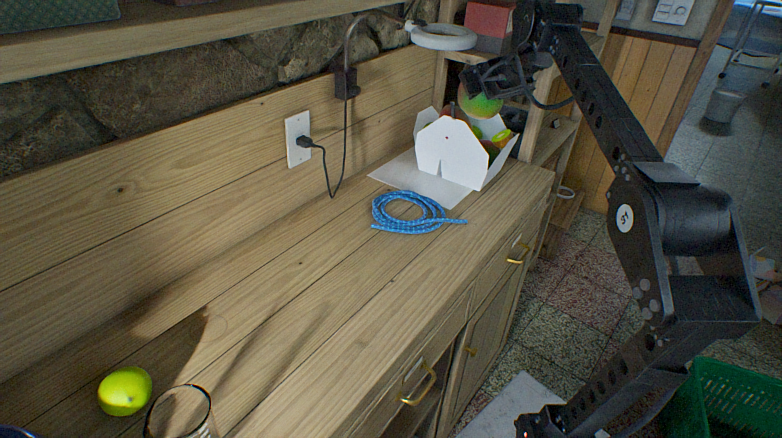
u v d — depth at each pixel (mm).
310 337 788
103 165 688
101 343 754
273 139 961
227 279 894
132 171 730
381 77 1202
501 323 1535
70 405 663
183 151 793
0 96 587
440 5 1333
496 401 867
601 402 500
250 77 895
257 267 928
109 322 791
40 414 649
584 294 2169
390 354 768
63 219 670
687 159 3464
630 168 430
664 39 2199
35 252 655
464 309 1033
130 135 729
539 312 2054
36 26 430
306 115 1005
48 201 644
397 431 1158
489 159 1195
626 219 417
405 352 794
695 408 1417
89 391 682
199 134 807
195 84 789
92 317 767
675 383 431
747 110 4456
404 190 1177
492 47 1362
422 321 833
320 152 1107
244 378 715
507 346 1884
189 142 796
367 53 1151
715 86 5051
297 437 642
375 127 1267
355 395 701
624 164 440
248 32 579
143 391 636
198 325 796
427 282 920
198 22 519
